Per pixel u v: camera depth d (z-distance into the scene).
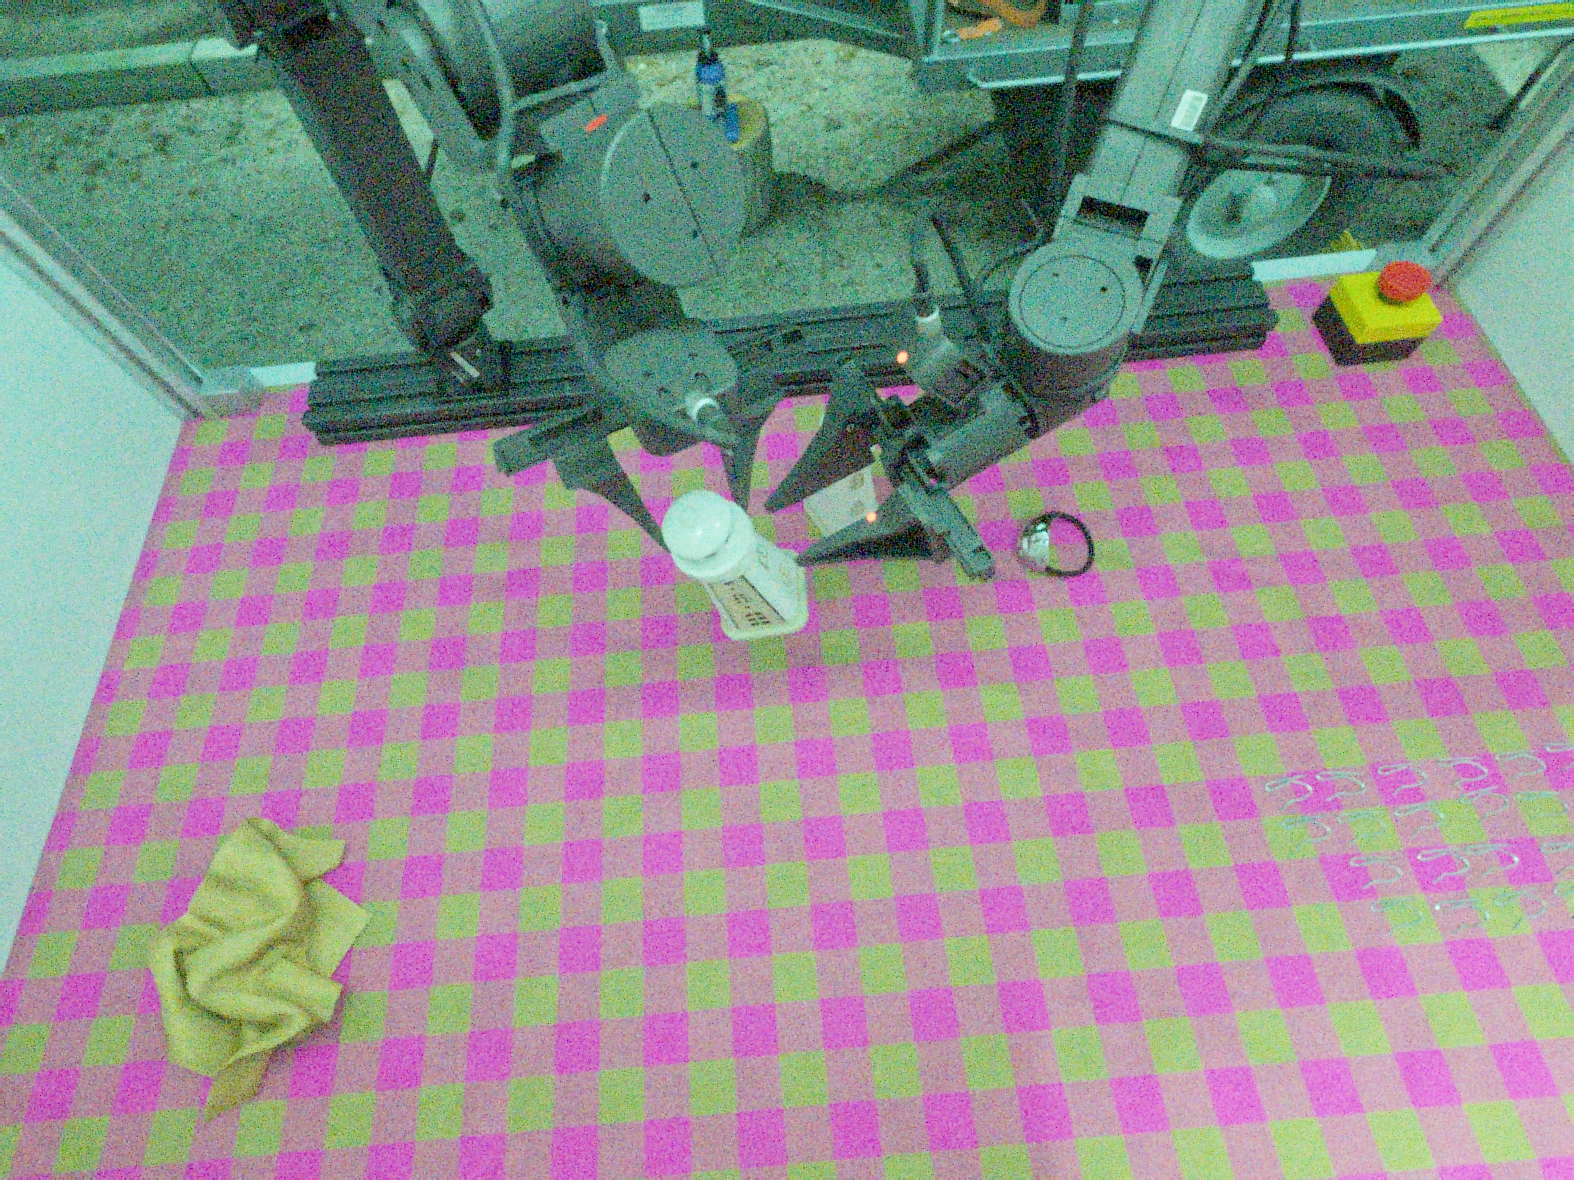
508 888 0.610
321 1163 0.536
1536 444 0.735
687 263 0.310
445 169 2.271
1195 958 0.561
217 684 0.703
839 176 2.156
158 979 0.551
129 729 0.689
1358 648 0.656
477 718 0.674
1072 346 0.385
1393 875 0.577
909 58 1.555
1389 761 0.614
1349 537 0.703
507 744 0.662
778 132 2.257
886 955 0.573
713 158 0.302
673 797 0.634
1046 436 0.772
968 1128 0.524
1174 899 0.579
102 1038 0.579
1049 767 0.627
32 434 0.672
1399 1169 0.501
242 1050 0.522
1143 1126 0.519
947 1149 0.519
